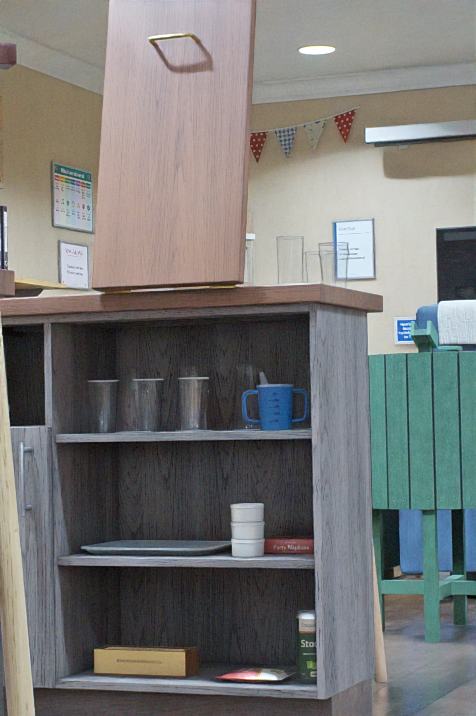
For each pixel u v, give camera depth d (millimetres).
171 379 4099
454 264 9029
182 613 4073
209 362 4064
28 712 1605
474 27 8253
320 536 3603
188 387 4082
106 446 4088
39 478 3825
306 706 3647
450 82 9181
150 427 4115
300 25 8137
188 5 3815
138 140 3793
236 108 3720
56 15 7838
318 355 3618
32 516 3829
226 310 3693
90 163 9090
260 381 4016
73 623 3903
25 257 8399
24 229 8399
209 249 3677
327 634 3614
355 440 3832
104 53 8669
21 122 8405
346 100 9402
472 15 8003
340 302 3727
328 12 7886
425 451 5139
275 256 9529
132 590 4121
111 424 4117
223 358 4051
